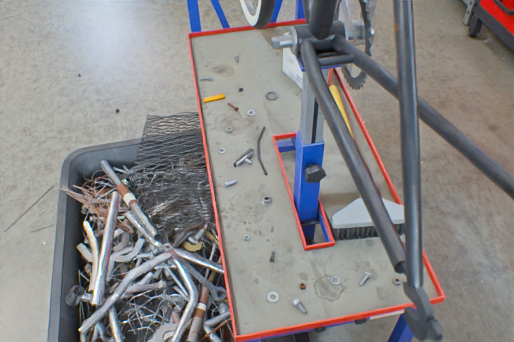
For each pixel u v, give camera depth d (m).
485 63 2.180
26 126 1.995
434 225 1.602
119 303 1.242
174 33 2.416
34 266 1.545
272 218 0.946
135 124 1.978
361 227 0.889
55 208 1.702
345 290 0.838
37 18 2.573
